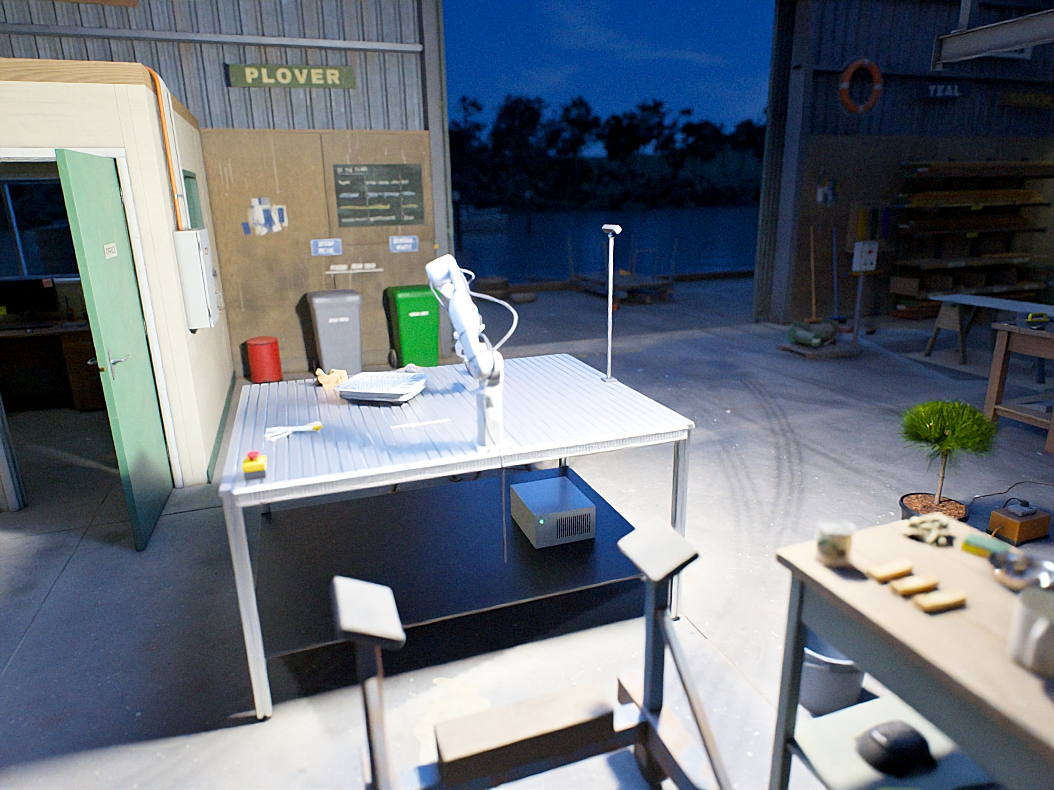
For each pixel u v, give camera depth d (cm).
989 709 128.2
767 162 874.5
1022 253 1020.3
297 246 676.8
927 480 417.6
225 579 324.3
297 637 242.9
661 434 253.6
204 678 257.1
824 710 230.6
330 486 216.3
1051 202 942.7
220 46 632.6
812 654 225.8
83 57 600.6
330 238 706.7
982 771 183.1
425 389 313.3
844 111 850.1
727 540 350.8
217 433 499.3
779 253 893.7
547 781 208.8
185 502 408.6
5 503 399.2
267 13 635.8
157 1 605.6
